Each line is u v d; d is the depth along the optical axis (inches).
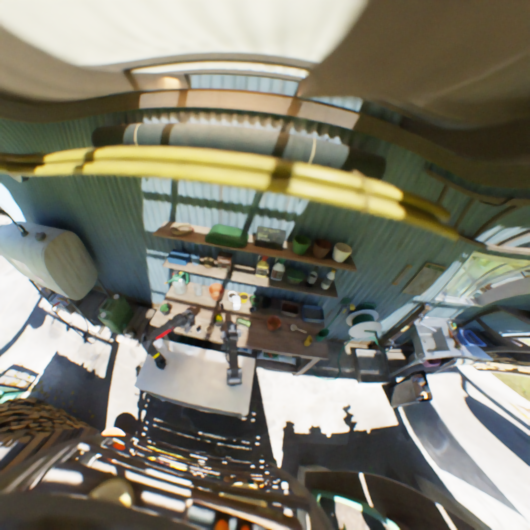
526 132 11.99
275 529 18.54
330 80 6.15
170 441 52.65
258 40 11.13
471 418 58.56
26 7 9.74
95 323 80.66
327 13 6.13
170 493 19.88
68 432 36.94
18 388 52.63
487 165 26.81
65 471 20.59
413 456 48.57
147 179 47.39
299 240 50.18
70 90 11.18
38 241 48.83
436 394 64.54
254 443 55.90
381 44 2.35
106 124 37.72
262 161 16.70
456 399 62.85
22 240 49.10
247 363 52.00
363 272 57.54
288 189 15.86
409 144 29.61
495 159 12.81
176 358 50.68
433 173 29.83
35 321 74.97
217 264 60.93
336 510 29.80
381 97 3.42
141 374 45.57
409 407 61.78
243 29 8.44
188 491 25.82
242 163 16.86
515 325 62.72
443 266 48.46
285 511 24.90
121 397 61.54
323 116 30.81
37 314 78.41
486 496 46.87
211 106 32.69
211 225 55.21
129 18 7.79
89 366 67.59
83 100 27.20
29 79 9.25
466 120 12.78
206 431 57.88
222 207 49.91
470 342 56.95
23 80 9.08
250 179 16.01
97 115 36.44
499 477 49.95
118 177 47.93
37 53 9.48
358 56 3.24
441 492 41.92
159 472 21.59
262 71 25.72
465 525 34.94
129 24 8.01
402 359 83.53
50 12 9.21
